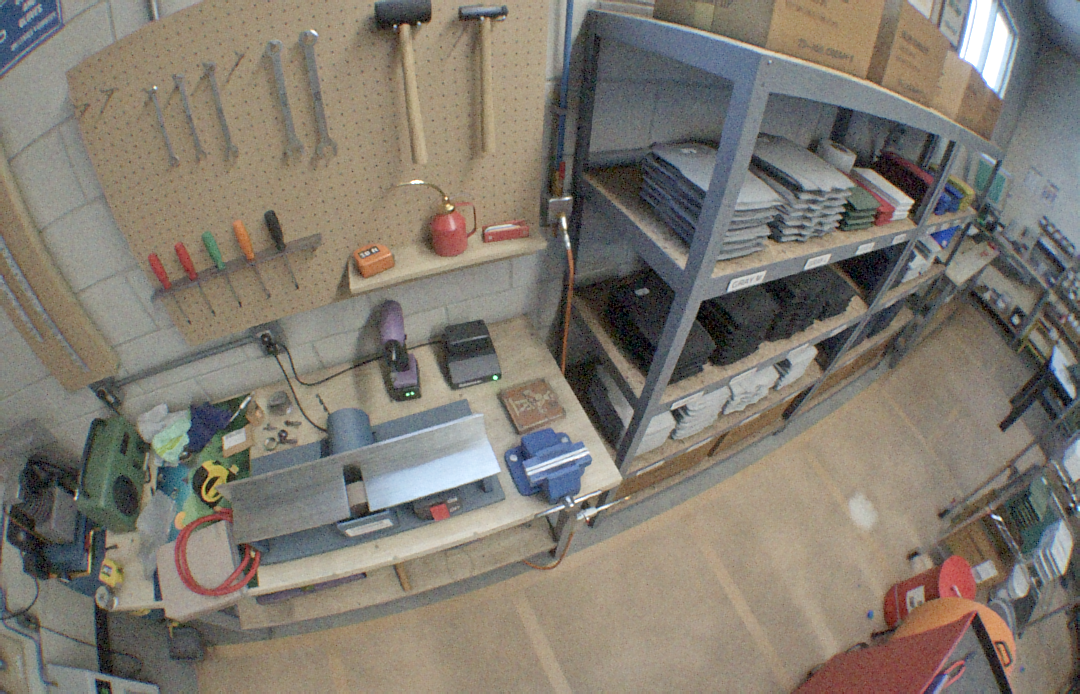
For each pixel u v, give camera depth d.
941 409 2.188
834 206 0.824
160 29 0.379
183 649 1.099
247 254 0.742
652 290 1.192
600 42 0.809
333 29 0.550
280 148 0.662
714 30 0.578
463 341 1.122
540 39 0.713
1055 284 2.060
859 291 1.469
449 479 0.836
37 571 0.491
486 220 0.989
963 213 1.348
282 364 1.093
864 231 0.976
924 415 2.157
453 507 0.872
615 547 1.689
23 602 0.518
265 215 0.708
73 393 0.754
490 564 1.405
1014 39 1.222
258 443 0.979
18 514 0.529
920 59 0.621
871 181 1.087
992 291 2.982
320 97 0.609
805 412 2.098
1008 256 2.522
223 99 0.539
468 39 0.665
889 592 1.383
